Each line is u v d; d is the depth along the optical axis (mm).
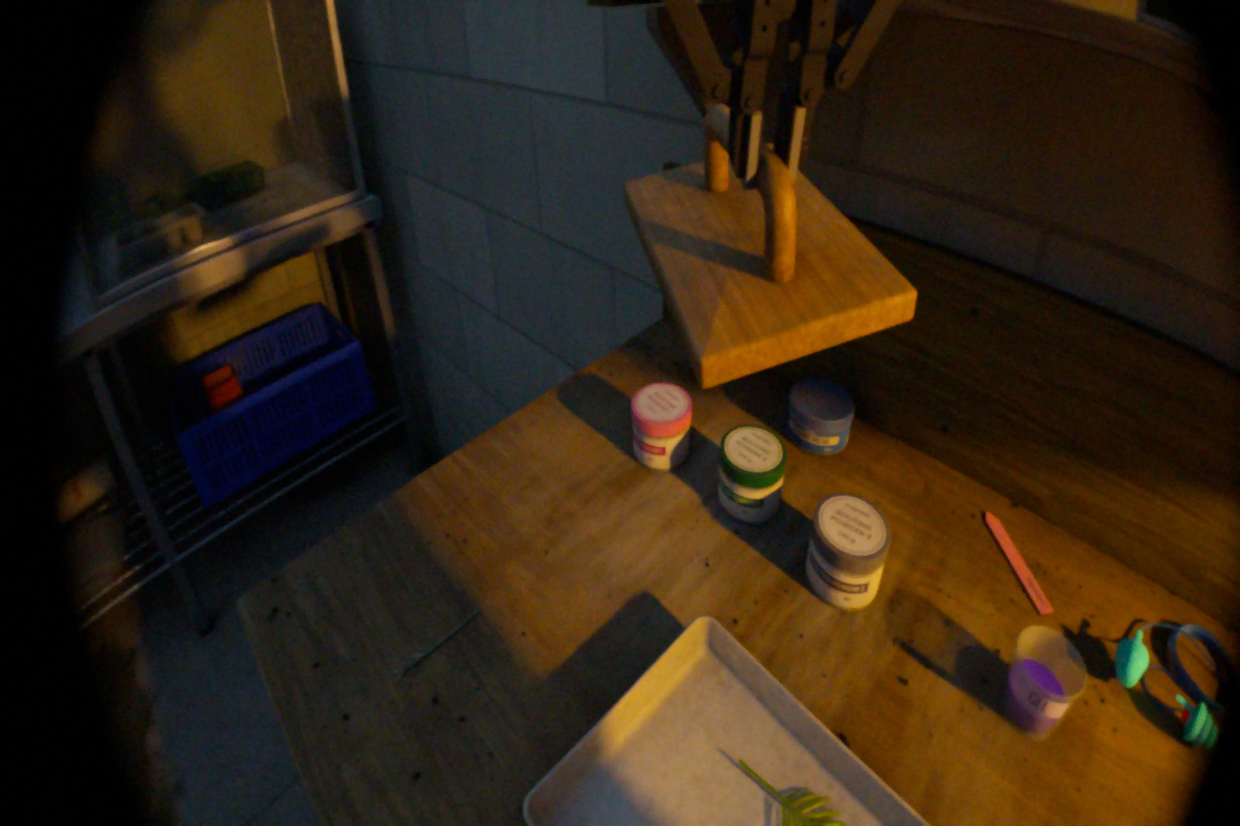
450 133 1279
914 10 346
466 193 1314
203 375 1738
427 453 2147
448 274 1528
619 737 423
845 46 261
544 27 942
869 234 640
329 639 487
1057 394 546
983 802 386
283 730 422
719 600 525
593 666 476
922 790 396
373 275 1665
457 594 528
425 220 1524
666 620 509
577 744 395
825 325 284
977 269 566
